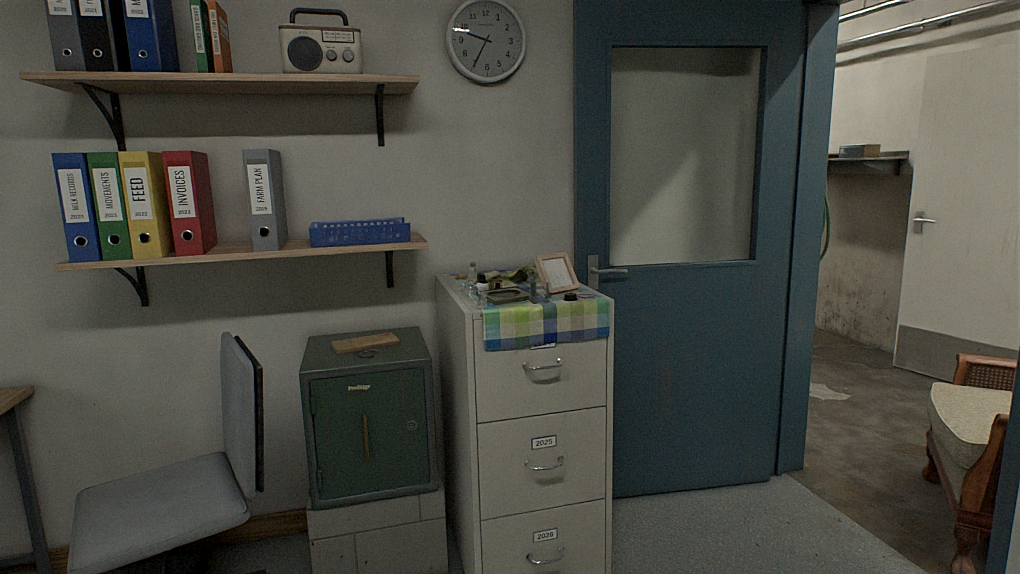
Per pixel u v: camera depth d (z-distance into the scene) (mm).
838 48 4344
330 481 1825
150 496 1727
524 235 2279
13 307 1881
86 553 1469
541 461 1751
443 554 1982
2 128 1788
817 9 2205
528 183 2245
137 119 1875
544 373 1701
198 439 2103
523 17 2128
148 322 1991
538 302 1702
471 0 2027
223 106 1931
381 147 2083
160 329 2005
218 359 2071
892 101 3943
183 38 1867
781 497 2391
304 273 2093
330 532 1864
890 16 3913
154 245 1687
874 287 4189
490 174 2201
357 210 2101
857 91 4209
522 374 1684
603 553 1870
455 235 2209
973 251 3337
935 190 3484
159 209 1710
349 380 1783
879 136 4060
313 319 2130
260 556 2117
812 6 2184
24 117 1797
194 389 2068
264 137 1980
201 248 1722
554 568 1832
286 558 2102
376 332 2137
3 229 1836
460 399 1798
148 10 1602
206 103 1917
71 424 1987
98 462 2031
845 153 4002
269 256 1768
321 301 2126
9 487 1973
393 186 2118
